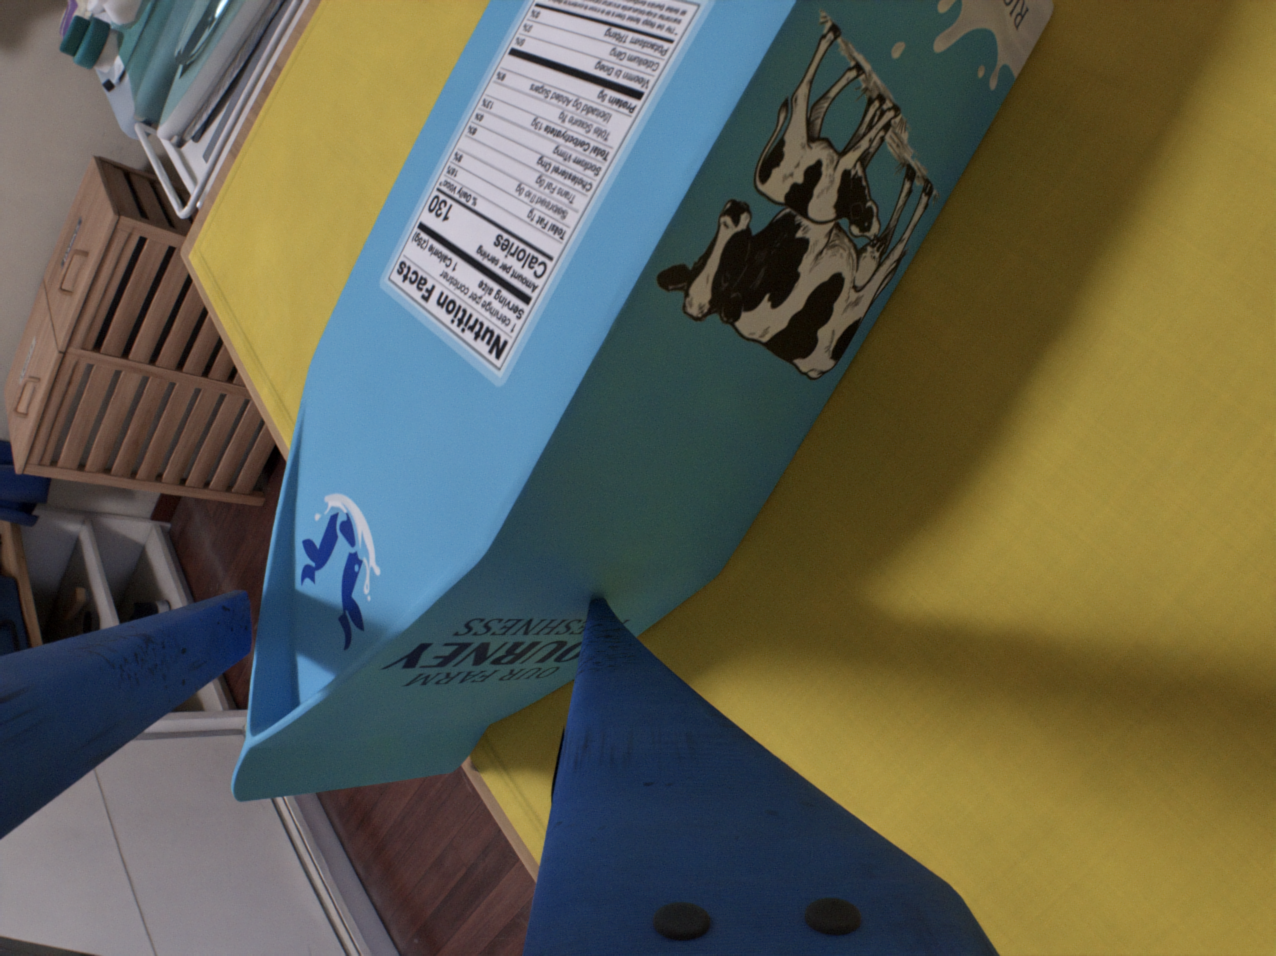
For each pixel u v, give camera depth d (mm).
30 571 2178
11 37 1417
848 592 190
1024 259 175
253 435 1956
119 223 1437
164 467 1850
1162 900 139
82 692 123
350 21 376
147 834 1441
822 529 196
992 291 179
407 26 342
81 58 483
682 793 85
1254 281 145
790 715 194
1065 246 170
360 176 343
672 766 93
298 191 375
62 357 1515
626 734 103
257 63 524
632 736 102
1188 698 144
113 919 1257
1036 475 168
